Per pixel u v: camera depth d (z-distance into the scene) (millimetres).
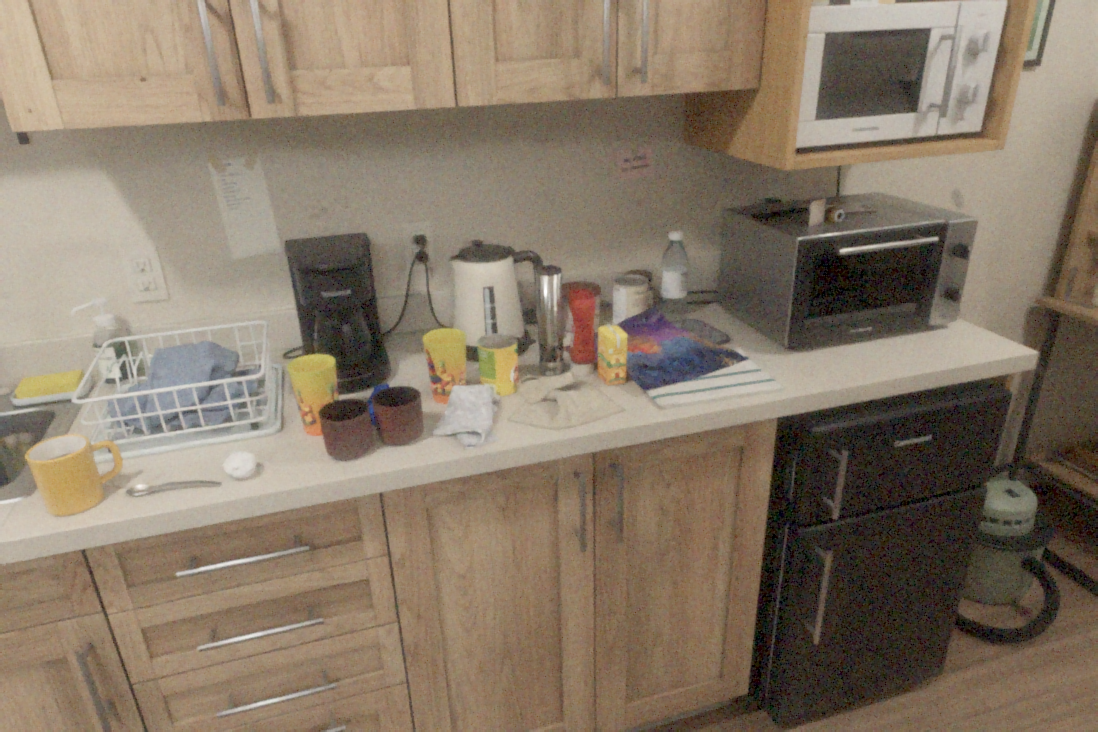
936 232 1570
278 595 1298
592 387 1448
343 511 1281
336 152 1592
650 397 1433
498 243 1776
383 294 1742
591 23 1333
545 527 1423
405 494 1295
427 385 1511
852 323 1604
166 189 1525
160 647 1279
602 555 1482
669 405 1386
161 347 1511
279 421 1365
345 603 1355
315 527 1277
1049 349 2350
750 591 1650
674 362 1539
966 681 1927
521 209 1761
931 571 1716
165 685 1302
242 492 1179
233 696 1346
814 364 1546
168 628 1269
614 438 1333
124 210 1518
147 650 1265
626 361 1579
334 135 1578
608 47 1315
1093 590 2191
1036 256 2299
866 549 1620
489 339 1452
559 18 1321
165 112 1194
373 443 1305
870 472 1531
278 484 1196
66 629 1207
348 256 1425
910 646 1805
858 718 1835
